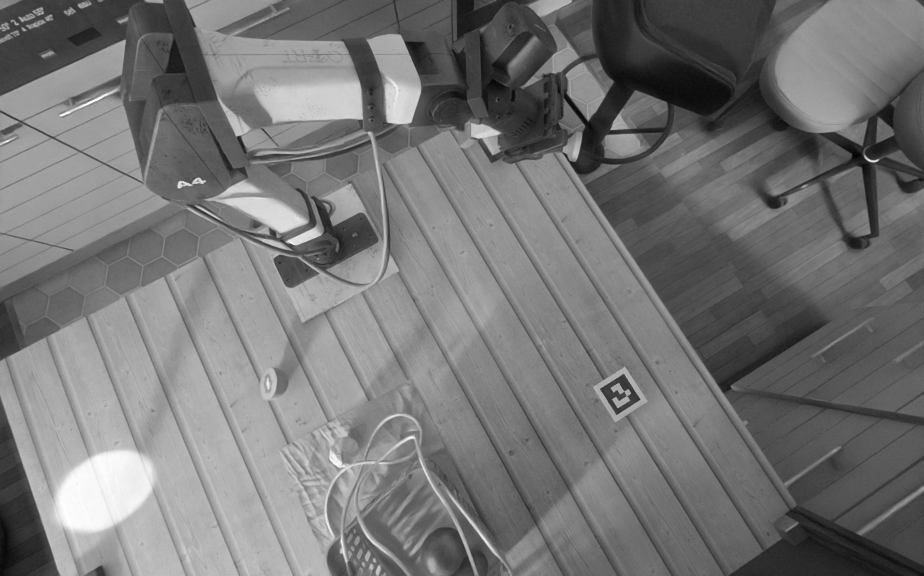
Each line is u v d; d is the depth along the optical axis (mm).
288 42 287
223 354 664
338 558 532
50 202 1111
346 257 676
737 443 637
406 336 670
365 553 583
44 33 762
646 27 747
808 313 1445
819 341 1252
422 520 611
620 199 1530
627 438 638
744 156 1564
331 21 1059
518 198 717
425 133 1584
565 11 1692
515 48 345
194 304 680
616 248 699
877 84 1217
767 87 1244
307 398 651
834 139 1443
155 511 619
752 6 783
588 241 701
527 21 338
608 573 602
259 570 603
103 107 949
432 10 1204
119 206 1258
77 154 1023
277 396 615
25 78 812
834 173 1412
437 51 342
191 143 270
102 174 1117
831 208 1522
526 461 632
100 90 910
